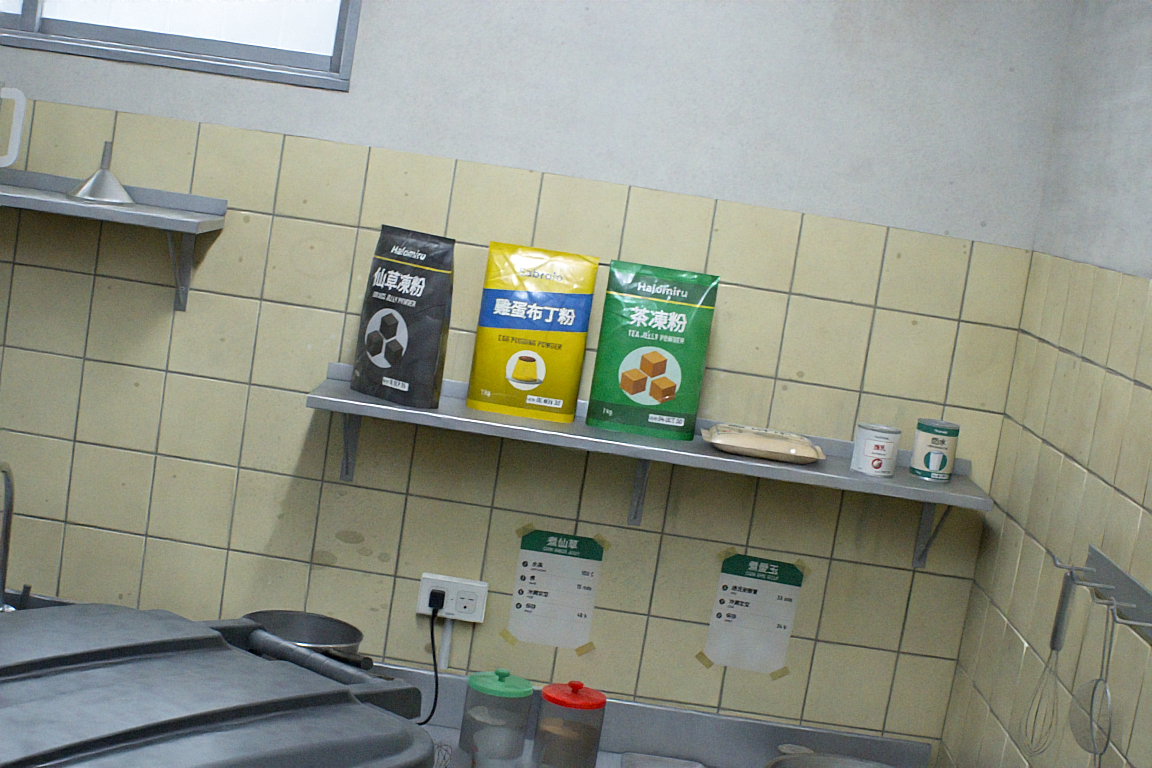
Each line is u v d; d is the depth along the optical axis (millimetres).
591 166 3430
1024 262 3431
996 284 3437
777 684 3538
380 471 3507
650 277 3369
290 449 3506
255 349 3486
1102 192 2997
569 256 3374
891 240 3433
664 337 3356
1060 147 3322
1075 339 3037
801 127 3412
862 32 3388
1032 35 3380
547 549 3516
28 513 3534
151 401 3502
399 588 3533
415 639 3544
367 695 2407
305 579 3535
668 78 3407
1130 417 2669
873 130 3409
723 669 3537
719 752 3522
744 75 3403
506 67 3412
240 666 2364
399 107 3425
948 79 3394
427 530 3518
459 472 3504
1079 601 2780
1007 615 3202
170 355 3490
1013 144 3405
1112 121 2992
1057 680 2829
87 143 3447
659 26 3396
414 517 3516
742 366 3467
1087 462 2858
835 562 3507
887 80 3397
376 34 3410
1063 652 2819
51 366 3499
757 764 3524
